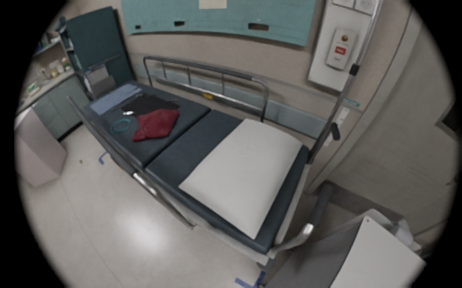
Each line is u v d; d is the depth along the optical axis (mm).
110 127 925
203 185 582
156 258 987
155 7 851
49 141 1277
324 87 746
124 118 993
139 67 1482
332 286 308
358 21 433
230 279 931
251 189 560
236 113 1230
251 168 605
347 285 302
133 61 1510
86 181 1371
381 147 760
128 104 1113
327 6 461
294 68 769
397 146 690
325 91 756
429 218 737
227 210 536
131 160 773
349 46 506
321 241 700
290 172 737
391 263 316
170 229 1161
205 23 793
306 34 591
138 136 843
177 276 915
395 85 533
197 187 589
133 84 1380
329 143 945
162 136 862
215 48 929
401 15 325
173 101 1140
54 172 1268
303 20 556
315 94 795
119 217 1171
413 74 445
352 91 672
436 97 412
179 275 922
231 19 710
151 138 863
